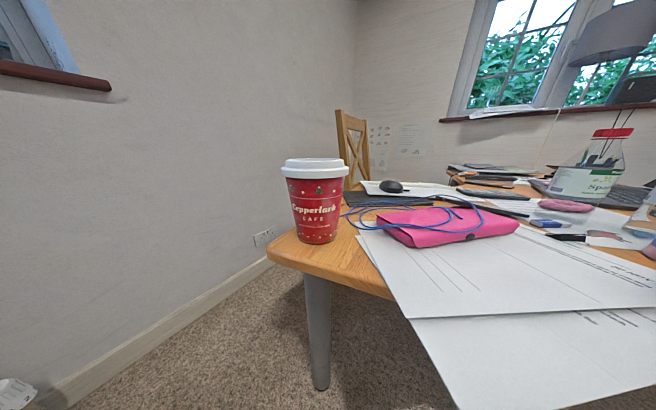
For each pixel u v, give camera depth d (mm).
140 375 513
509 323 141
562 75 956
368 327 646
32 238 363
